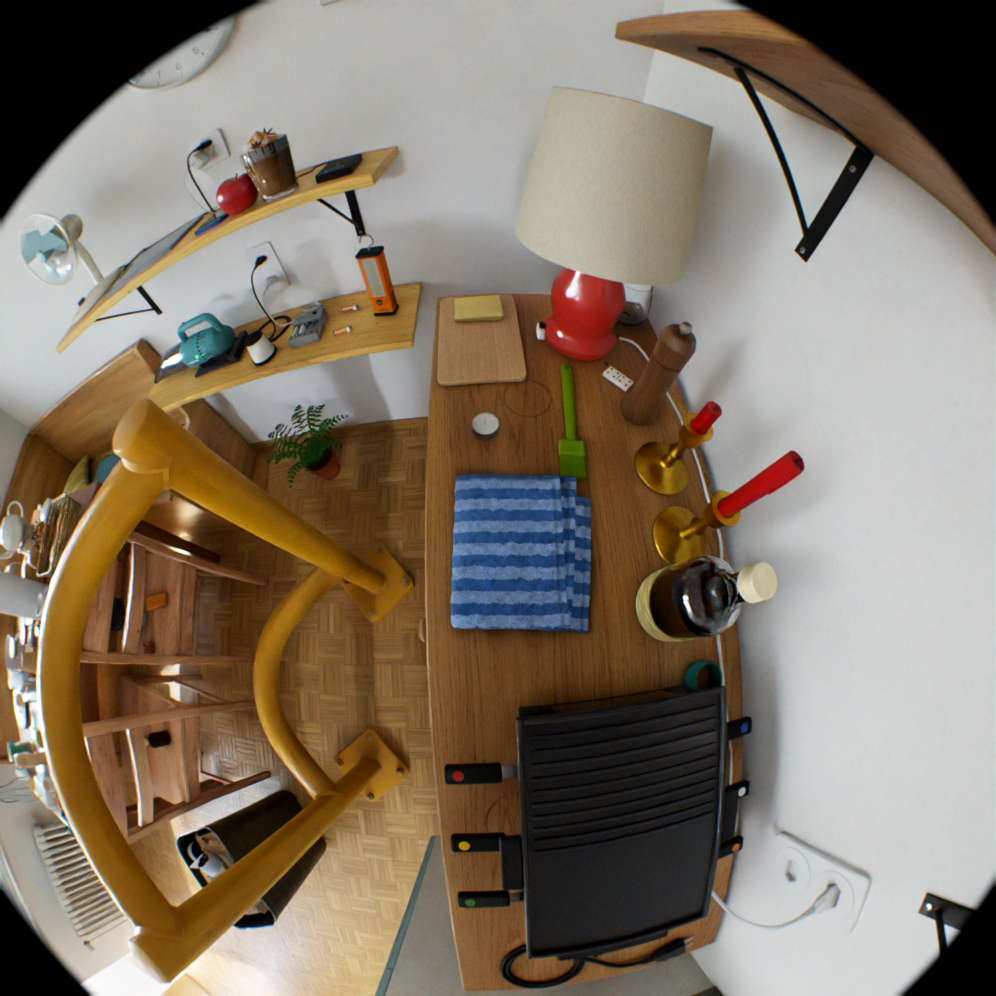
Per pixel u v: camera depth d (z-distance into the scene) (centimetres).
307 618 123.3
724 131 16.2
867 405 17.3
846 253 12.8
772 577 22.2
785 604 31.6
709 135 12.7
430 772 109.5
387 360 104.9
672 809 26.1
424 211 55.0
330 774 107.6
